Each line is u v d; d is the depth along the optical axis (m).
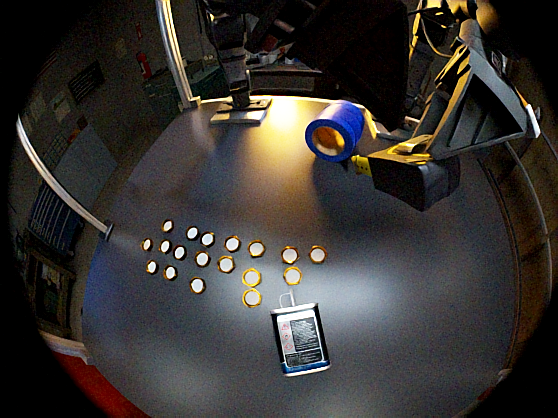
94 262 0.270
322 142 0.435
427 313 0.225
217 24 0.194
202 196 0.386
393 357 0.189
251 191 0.391
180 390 0.145
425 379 0.135
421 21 0.145
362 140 0.489
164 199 0.384
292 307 0.239
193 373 0.177
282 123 0.536
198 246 0.320
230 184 0.403
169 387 0.142
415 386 0.132
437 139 0.085
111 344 0.157
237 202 0.376
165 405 0.104
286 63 1.120
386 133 0.488
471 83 0.054
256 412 0.139
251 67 1.036
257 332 0.236
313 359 0.176
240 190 0.393
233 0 0.052
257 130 0.518
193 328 0.231
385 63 0.073
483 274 0.234
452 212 0.345
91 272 0.251
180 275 0.285
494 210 0.334
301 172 0.418
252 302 0.261
